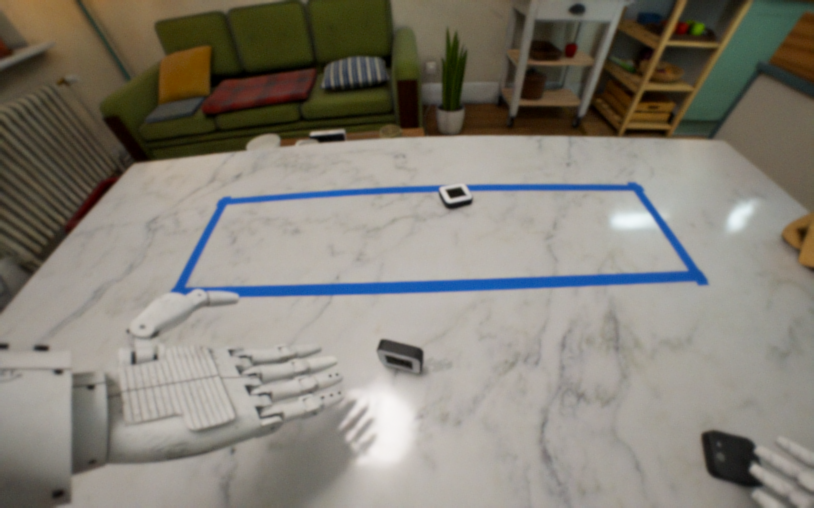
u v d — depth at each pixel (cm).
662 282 44.9
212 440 16.8
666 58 200.8
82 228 60.6
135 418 14.7
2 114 128.4
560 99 208.7
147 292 48.6
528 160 66.0
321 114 167.3
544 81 198.9
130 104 163.6
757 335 38.4
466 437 33.8
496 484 30.6
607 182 60.6
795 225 47.1
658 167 63.6
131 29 189.5
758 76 81.4
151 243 56.1
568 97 210.9
